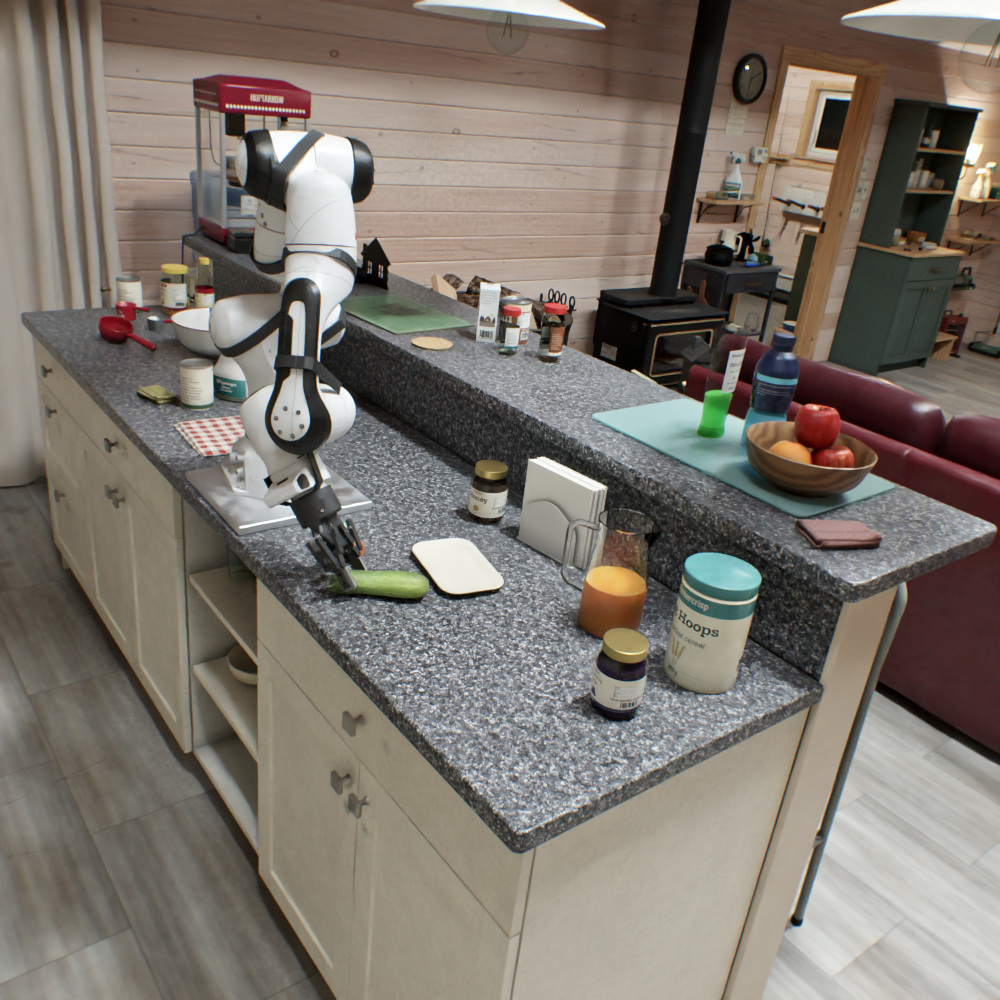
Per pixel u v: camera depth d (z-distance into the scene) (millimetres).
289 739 1720
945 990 2024
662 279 5060
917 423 2832
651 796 1265
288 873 1859
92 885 2045
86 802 2263
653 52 4910
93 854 2122
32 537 3408
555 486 1692
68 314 2877
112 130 3499
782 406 1723
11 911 1964
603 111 4864
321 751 1605
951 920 2204
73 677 2695
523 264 4946
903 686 2946
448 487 1975
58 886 2033
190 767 2409
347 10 3852
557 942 1268
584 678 1387
